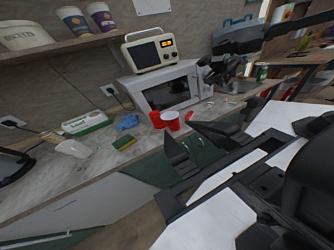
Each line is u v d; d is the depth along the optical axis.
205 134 0.156
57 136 0.592
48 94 0.600
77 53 0.552
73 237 0.699
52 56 0.512
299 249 0.055
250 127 0.493
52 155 0.558
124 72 0.699
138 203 0.870
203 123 0.147
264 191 0.063
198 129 0.163
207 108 0.599
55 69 0.552
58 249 0.712
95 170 0.413
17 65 0.491
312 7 1.125
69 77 0.595
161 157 0.558
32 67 0.514
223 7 0.719
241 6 0.767
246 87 1.013
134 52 0.472
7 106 0.558
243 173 0.075
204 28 0.748
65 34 0.497
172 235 0.266
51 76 0.562
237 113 0.634
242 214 0.269
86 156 0.477
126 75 0.673
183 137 0.493
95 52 0.579
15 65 0.488
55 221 0.501
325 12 0.197
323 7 1.199
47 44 0.381
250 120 1.533
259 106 1.292
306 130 0.410
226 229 0.254
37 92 0.576
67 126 0.583
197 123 0.153
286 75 1.836
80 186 0.388
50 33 0.477
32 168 0.507
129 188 0.629
